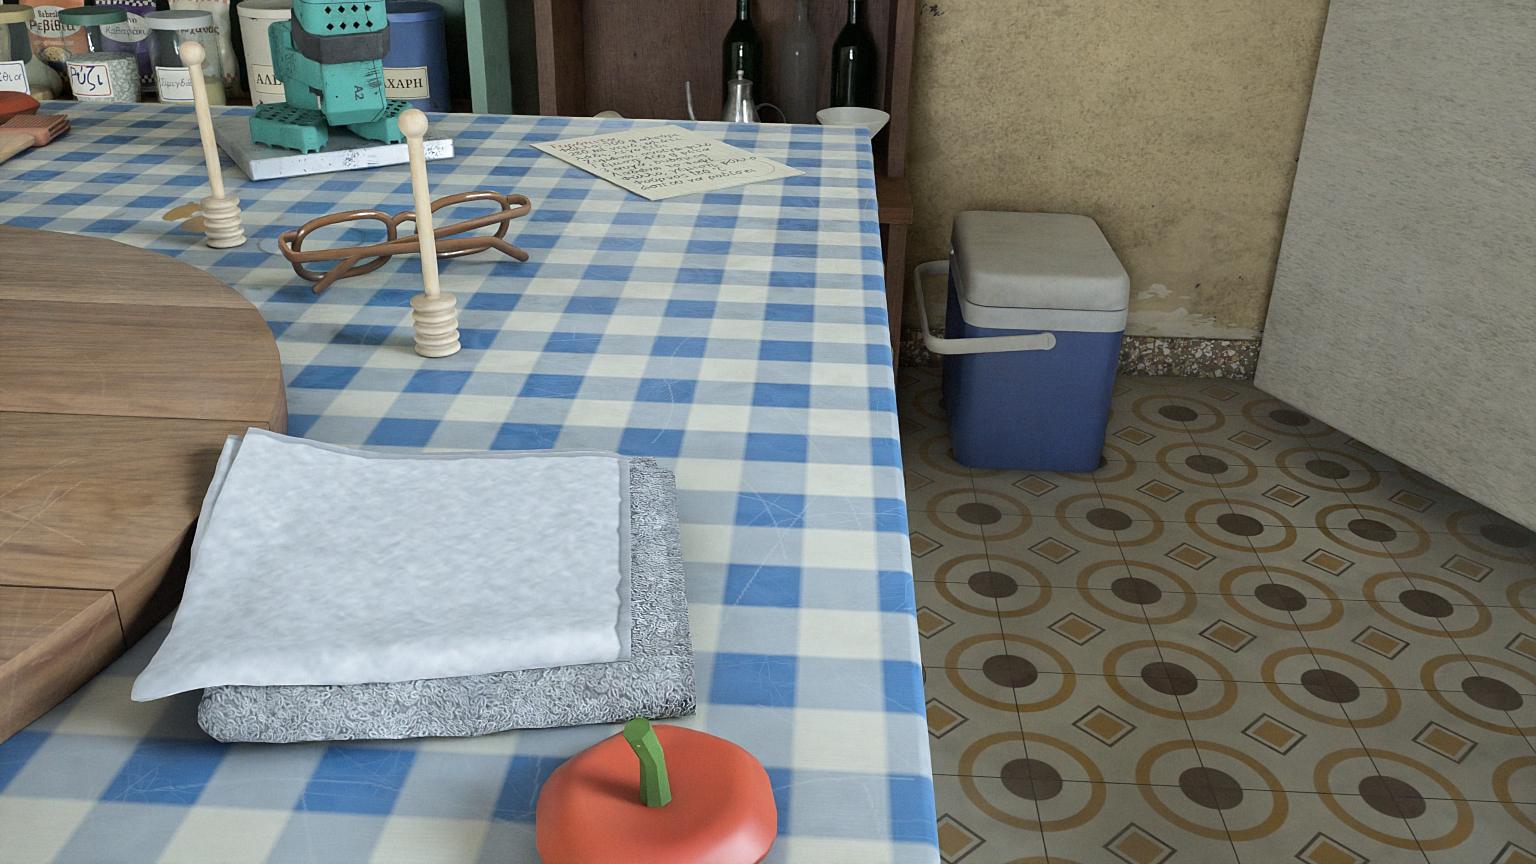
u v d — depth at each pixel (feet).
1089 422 6.839
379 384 1.821
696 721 1.169
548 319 2.062
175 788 1.076
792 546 1.448
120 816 1.045
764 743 1.144
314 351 1.923
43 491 1.379
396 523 1.346
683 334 2.017
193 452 1.467
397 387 1.813
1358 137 6.512
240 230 2.353
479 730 1.133
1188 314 8.030
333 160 2.815
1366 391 6.732
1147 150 7.600
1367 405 6.741
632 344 1.975
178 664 1.113
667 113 7.534
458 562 1.281
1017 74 7.445
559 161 2.960
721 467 1.616
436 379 1.841
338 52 2.662
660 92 7.483
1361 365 6.733
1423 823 4.602
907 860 1.021
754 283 2.238
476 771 1.103
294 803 1.063
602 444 1.667
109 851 1.011
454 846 1.024
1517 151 5.759
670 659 1.165
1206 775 4.806
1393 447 6.637
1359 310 6.686
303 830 1.036
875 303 2.161
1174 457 7.172
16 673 1.121
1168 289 7.966
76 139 3.047
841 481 1.590
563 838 0.970
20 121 3.051
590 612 1.200
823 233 2.507
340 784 1.085
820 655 1.264
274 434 1.453
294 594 1.220
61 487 1.387
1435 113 6.097
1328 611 5.816
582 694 1.140
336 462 1.445
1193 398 7.900
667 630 1.205
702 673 1.234
